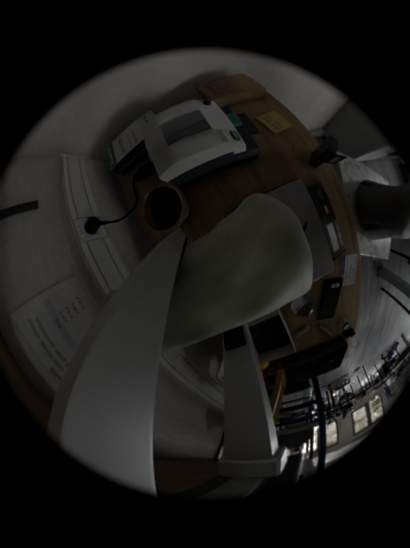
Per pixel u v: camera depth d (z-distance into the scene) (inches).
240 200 12.01
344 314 12.61
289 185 8.76
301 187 8.47
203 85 4.73
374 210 6.30
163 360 11.16
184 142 6.61
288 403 22.35
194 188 12.59
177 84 4.77
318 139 21.78
